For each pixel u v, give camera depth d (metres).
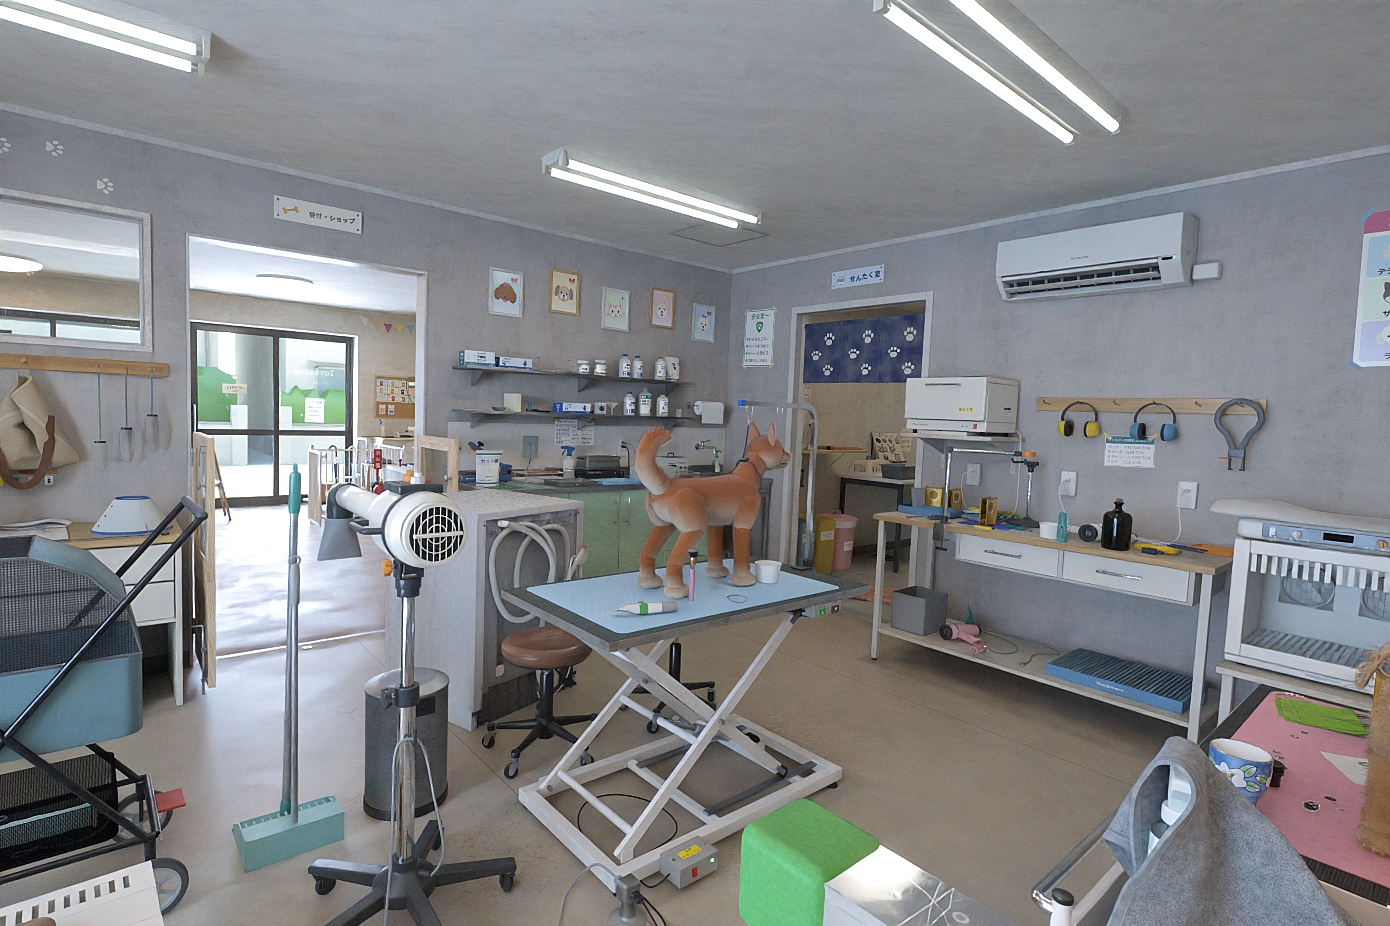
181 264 3.144
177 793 1.892
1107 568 2.907
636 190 3.358
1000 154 2.862
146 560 2.763
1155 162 2.882
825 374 4.749
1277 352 2.880
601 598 2.103
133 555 1.903
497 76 2.360
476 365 3.863
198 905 1.751
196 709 2.841
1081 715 3.132
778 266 4.982
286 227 3.399
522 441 4.311
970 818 2.276
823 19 1.947
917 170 3.081
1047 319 3.575
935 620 3.686
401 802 1.699
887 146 2.826
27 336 2.868
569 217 4.056
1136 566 2.825
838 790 2.415
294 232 3.423
